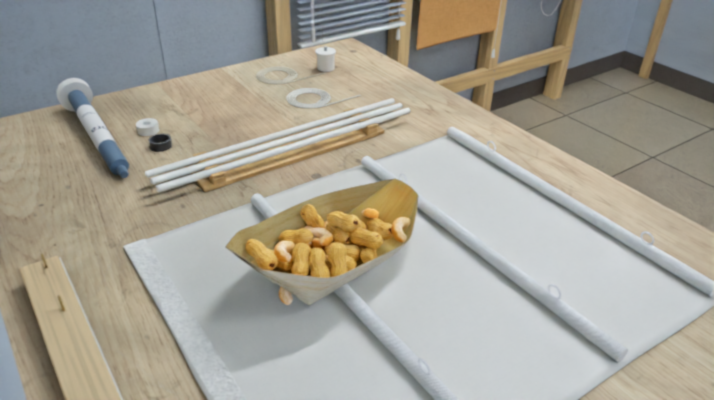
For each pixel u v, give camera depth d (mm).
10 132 816
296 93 924
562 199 685
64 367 473
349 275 540
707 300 571
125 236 638
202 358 502
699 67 2880
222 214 670
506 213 681
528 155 788
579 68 3011
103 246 624
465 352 516
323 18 1893
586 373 499
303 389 482
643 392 486
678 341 531
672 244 642
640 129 2652
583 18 2839
